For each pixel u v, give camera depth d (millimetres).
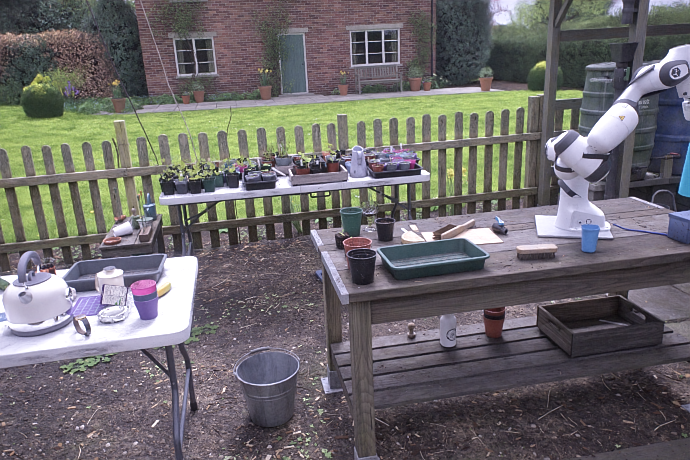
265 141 4804
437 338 2752
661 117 4784
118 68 19300
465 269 2112
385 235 2470
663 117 4768
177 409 2146
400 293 2016
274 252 4818
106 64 19143
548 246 2200
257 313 3711
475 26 21801
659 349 2565
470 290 2110
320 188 3859
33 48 18404
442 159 5202
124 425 2658
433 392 2329
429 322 3476
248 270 4443
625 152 4157
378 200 5178
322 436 2509
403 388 2366
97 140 11865
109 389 2949
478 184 6615
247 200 4912
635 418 2528
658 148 4855
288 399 2568
